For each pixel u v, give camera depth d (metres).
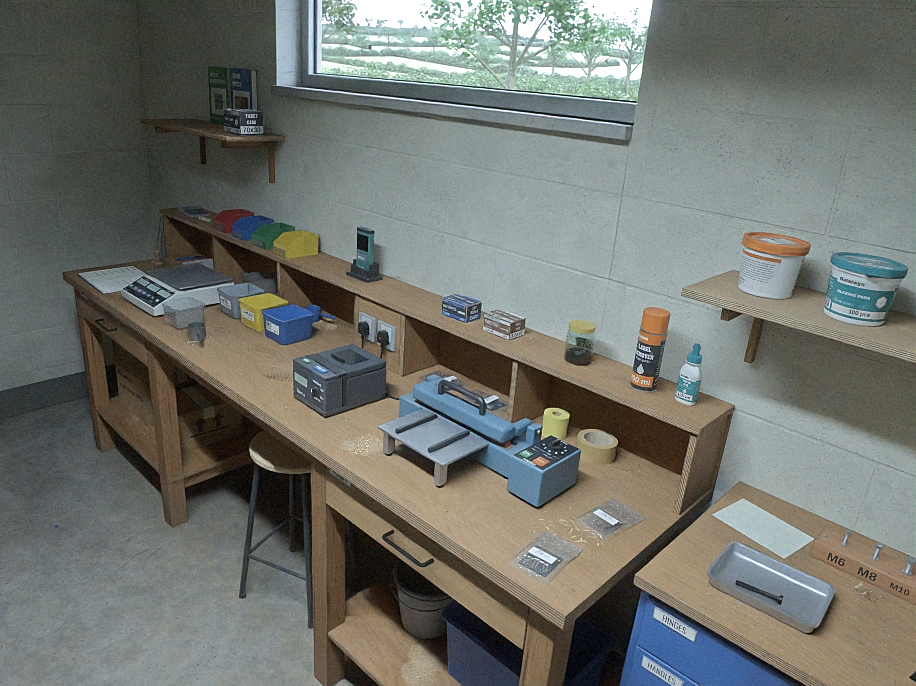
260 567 2.634
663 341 1.627
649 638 1.357
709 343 1.657
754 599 1.244
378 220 2.424
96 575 2.521
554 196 1.879
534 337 1.973
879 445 1.435
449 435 1.729
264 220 2.883
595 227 1.810
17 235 3.313
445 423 1.786
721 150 1.534
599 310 1.859
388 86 2.404
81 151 3.408
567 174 1.834
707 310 1.642
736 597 1.275
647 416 1.807
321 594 2.010
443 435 1.727
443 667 1.957
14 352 3.464
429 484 1.659
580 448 1.818
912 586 1.285
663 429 1.782
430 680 1.911
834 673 1.122
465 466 1.747
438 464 1.610
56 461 3.197
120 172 3.577
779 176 1.459
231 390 2.059
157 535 2.761
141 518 2.854
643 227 1.712
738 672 1.230
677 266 1.671
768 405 1.587
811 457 1.543
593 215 1.806
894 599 1.302
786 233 1.475
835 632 1.211
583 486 1.697
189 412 2.886
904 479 1.414
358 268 2.385
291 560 2.685
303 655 2.253
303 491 2.236
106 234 3.622
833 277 1.265
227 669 2.176
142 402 3.087
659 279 1.713
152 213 3.769
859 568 1.348
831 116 1.363
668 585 1.303
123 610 2.372
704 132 1.551
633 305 1.782
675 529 1.600
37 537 2.689
